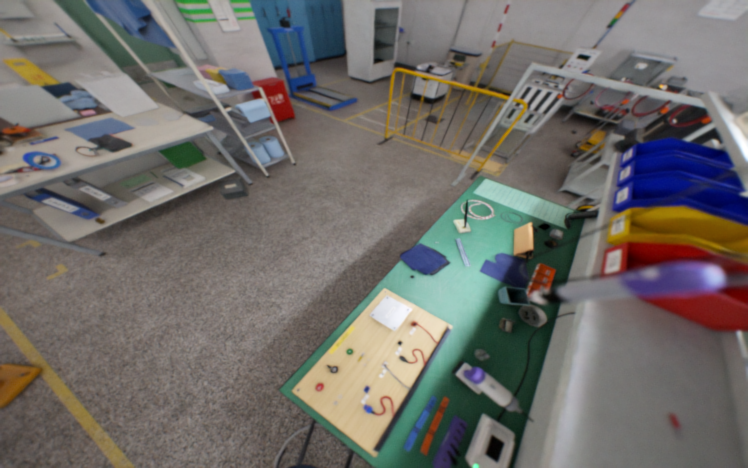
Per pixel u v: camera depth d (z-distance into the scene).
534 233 1.133
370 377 0.675
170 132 1.488
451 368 0.719
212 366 1.250
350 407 0.626
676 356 0.412
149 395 1.151
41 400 1.107
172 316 1.398
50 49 2.637
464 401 0.666
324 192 2.240
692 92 1.764
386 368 0.647
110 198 1.583
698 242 0.466
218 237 1.799
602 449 0.320
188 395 1.163
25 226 1.724
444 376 0.703
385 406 0.633
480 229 1.121
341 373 0.675
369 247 1.854
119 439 1.043
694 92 1.756
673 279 0.198
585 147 2.956
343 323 0.781
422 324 0.787
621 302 0.474
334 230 1.939
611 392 0.366
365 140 2.949
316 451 1.069
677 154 0.727
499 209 1.228
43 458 0.988
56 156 1.227
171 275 1.567
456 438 0.592
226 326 1.386
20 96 1.325
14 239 1.647
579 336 0.421
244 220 1.931
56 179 1.199
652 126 2.007
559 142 3.359
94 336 1.297
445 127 3.378
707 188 0.604
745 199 0.583
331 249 1.811
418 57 4.694
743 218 0.522
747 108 0.584
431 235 1.070
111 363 1.223
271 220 1.955
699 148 0.773
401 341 0.737
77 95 1.683
